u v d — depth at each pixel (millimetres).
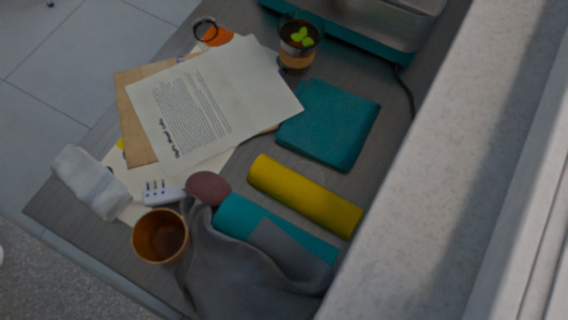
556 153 384
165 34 1895
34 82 1783
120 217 714
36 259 617
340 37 862
